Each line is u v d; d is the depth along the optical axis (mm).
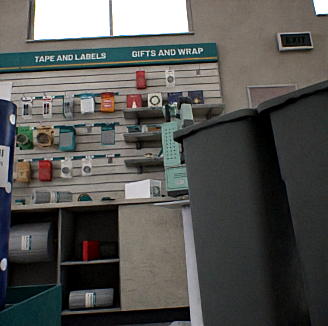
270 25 3256
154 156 2875
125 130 2938
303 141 727
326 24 3262
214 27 3247
